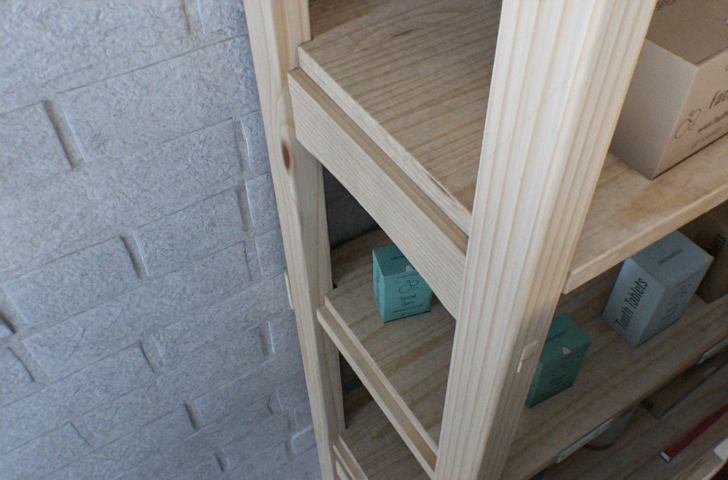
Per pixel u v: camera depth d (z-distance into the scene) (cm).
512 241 30.2
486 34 47.8
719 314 66.5
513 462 56.6
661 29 34.3
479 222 32.0
